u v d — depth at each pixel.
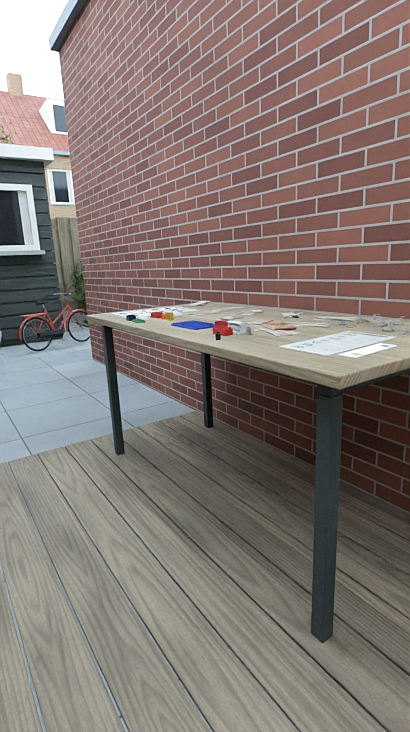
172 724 0.861
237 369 2.280
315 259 1.695
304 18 1.535
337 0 1.412
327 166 1.568
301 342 1.092
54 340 5.756
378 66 1.336
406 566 1.269
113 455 2.125
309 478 1.810
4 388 3.494
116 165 3.119
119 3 2.663
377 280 1.478
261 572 1.277
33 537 1.498
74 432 2.480
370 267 1.492
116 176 3.152
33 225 5.284
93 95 3.252
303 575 1.256
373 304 1.508
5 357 4.770
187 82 2.205
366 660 0.978
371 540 1.395
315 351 0.980
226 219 2.133
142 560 1.355
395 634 1.041
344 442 1.735
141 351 3.325
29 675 0.993
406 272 1.383
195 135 2.228
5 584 1.292
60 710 0.898
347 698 0.894
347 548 1.363
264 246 1.933
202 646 1.037
